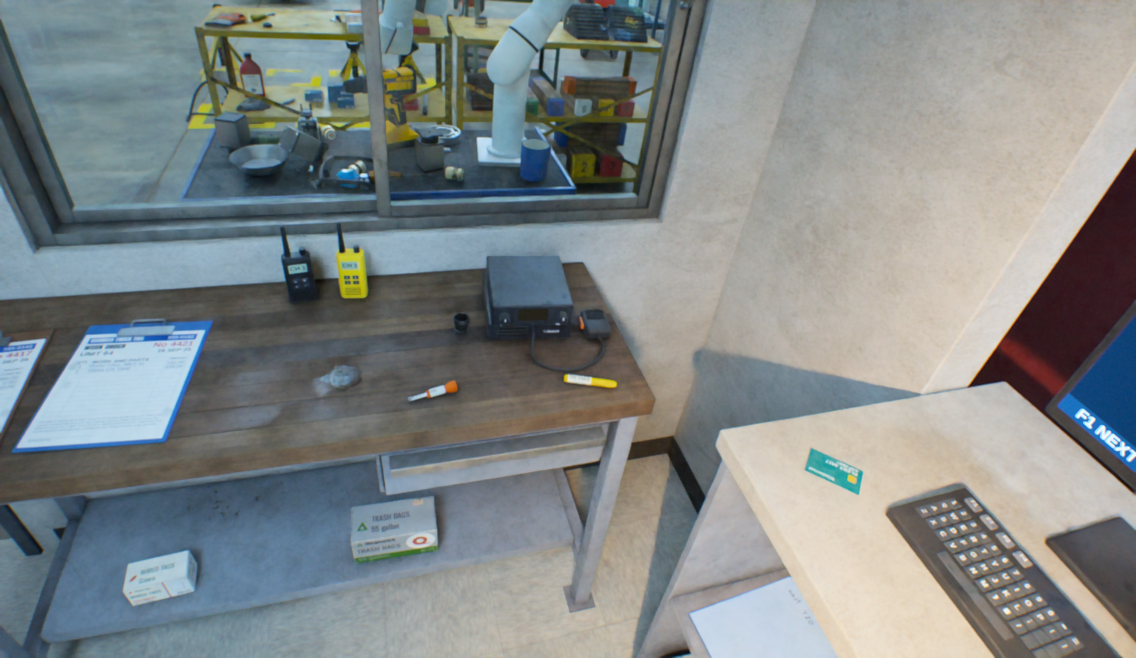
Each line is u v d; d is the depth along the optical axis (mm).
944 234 1041
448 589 1721
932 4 1024
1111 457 833
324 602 1648
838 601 752
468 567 1782
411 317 1295
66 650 1466
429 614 1657
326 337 1213
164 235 1238
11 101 1048
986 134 952
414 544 1536
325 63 5439
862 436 992
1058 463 990
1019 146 903
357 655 1550
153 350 1121
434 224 1403
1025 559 801
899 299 1147
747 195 1579
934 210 1056
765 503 864
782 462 928
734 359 1733
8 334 1110
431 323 1286
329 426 1033
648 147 1445
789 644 1206
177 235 1246
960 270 1017
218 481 1680
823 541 821
